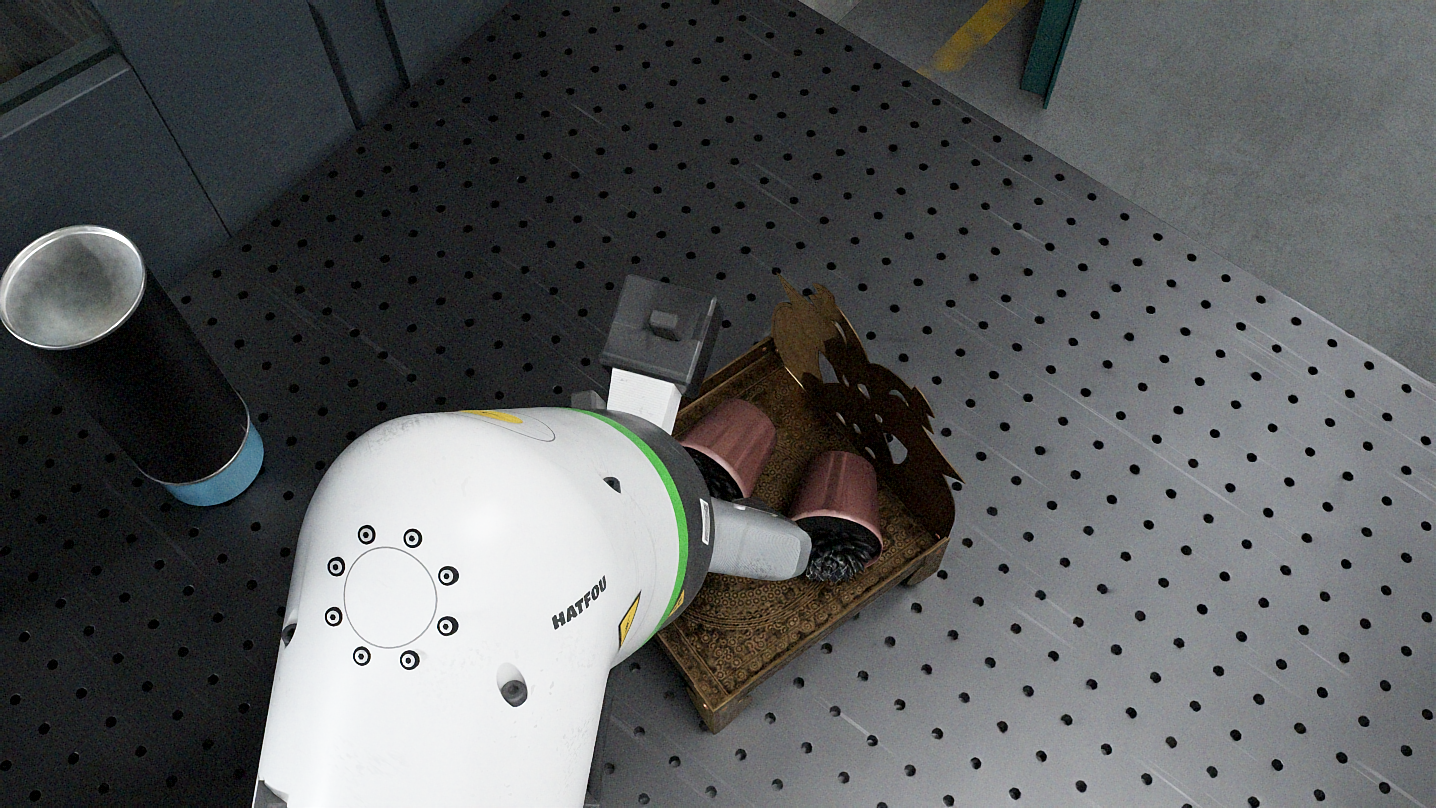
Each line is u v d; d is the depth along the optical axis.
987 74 2.110
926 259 0.882
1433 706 0.749
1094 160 2.035
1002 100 2.087
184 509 0.802
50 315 0.644
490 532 0.389
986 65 2.118
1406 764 0.734
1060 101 2.086
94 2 0.809
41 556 0.789
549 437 0.436
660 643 0.725
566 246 0.887
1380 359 0.849
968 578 0.783
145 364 0.665
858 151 0.922
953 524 0.723
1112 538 0.794
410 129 0.931
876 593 0.732
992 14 2.165
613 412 0.559
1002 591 0.779
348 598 0.393
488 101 0.942
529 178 0.912
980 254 0.884
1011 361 0.848
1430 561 0.787
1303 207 1.996
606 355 0.581
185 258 1.009
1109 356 0.849
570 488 0.413
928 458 0.700
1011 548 0.791
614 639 0.436
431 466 0.391
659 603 0.487
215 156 0.956
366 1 1.020
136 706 0.749
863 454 0.778
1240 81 2.104
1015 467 0.815
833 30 0.971
